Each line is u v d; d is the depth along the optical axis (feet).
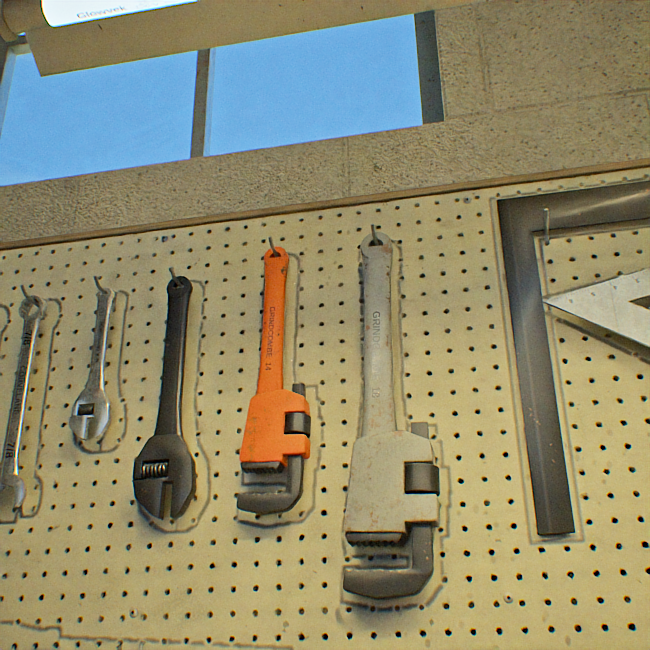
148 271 3.627
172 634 2.937
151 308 3.541
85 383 3.452
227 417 3.250
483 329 3.179
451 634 2.744
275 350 3.206
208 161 3.927
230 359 3.356
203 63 4.656
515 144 3.604
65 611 3.055
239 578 2.971
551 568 2.765
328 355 3.271
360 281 3.390
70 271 3.717
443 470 2.981
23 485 3.210
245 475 3.132
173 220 3.700
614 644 2.630
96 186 4.007
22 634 3.053
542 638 2.681
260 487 3.099
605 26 3.771
